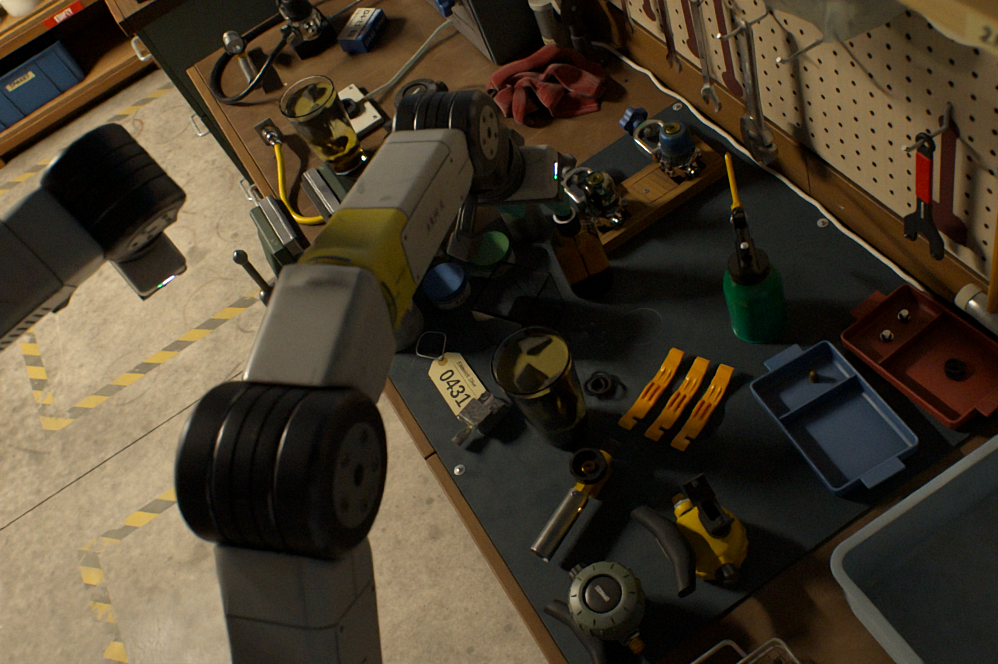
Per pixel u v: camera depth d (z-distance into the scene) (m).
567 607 1.032
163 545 2.408
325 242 0.690
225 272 2.915
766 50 1.140
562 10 1.458
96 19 3.836
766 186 1.305
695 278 1.254
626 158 1.412
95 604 2.368
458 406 1.247
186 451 0.586
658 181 1.339
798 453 1.077
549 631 1.047
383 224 0.695
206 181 3.198
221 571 0.613
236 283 2.873
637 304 1.258
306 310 0.639
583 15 1.615
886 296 1.156
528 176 0.952
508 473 1.172
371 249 0.672
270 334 0.635
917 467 1.029
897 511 0.906
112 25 3.774
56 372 2.887
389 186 0.736
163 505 2.480
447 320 1.338
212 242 3.012
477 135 0.818
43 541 2.531
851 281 1.182
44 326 3.024
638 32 1.452
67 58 3.522
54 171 0.687
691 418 1.134
